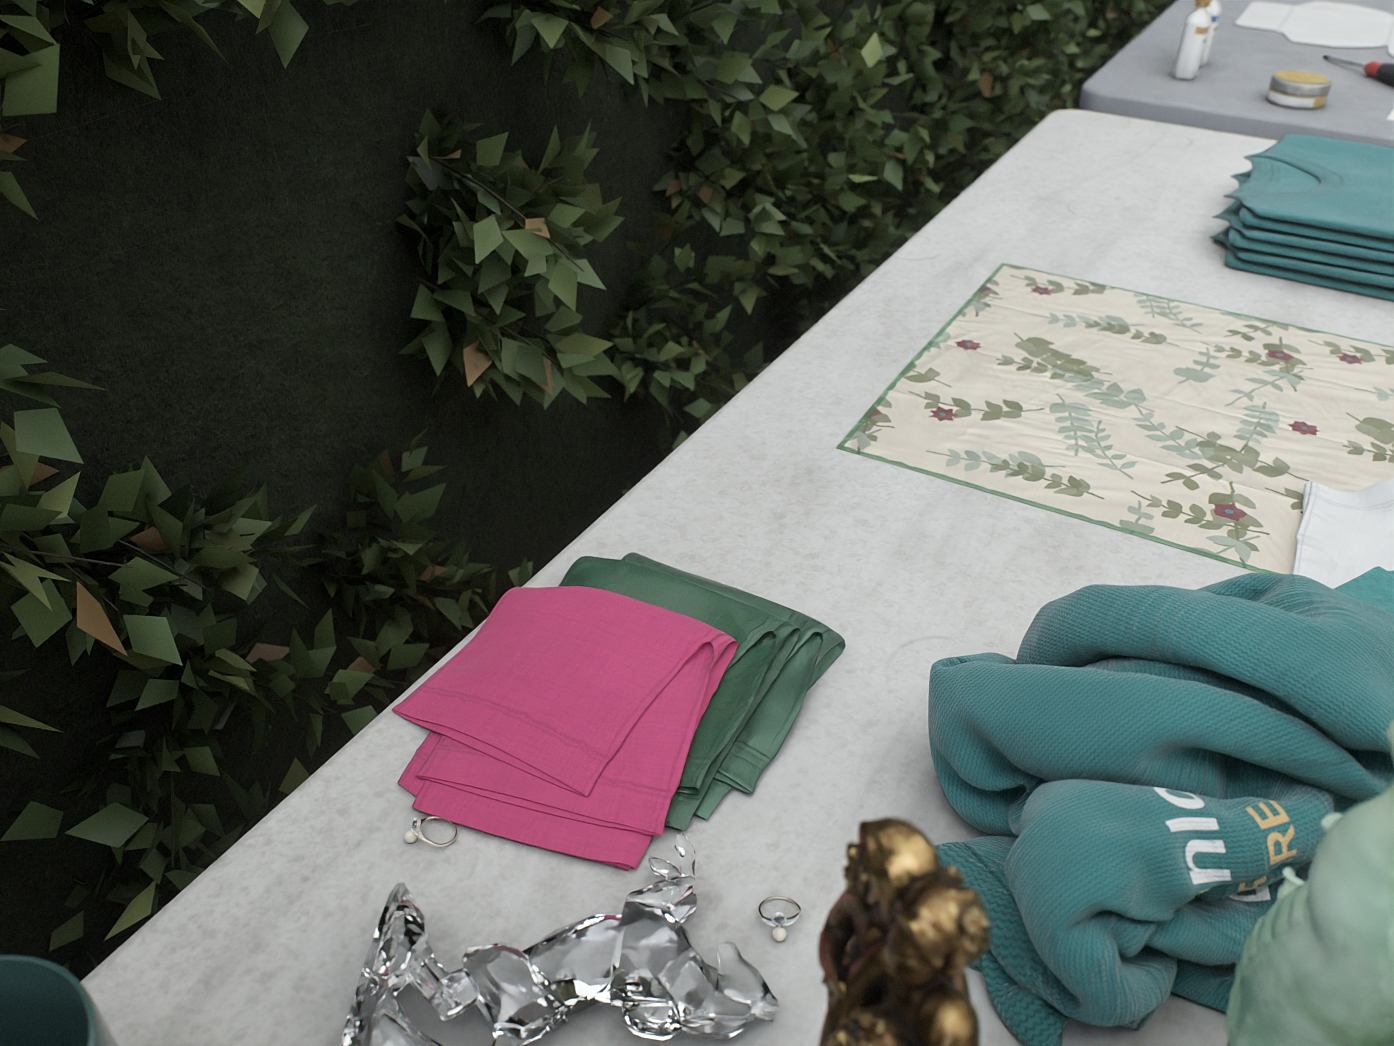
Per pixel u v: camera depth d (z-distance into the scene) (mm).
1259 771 475
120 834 729
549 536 1276
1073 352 969
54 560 652
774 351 1691
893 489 795
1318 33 1961
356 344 918
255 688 828
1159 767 470
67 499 605
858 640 665
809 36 1219
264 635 925
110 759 796
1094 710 476
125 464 760
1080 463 826
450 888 521
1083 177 1337
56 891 816
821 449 835
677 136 1261
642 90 969
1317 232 1073
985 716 509
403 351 934
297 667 824
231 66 741
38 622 602
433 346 945
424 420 1022
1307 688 446
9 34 615
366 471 935
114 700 791
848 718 614
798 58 1211
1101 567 727
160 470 787
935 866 300
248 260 799
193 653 839
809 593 700
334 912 509
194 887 519
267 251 811
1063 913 430
